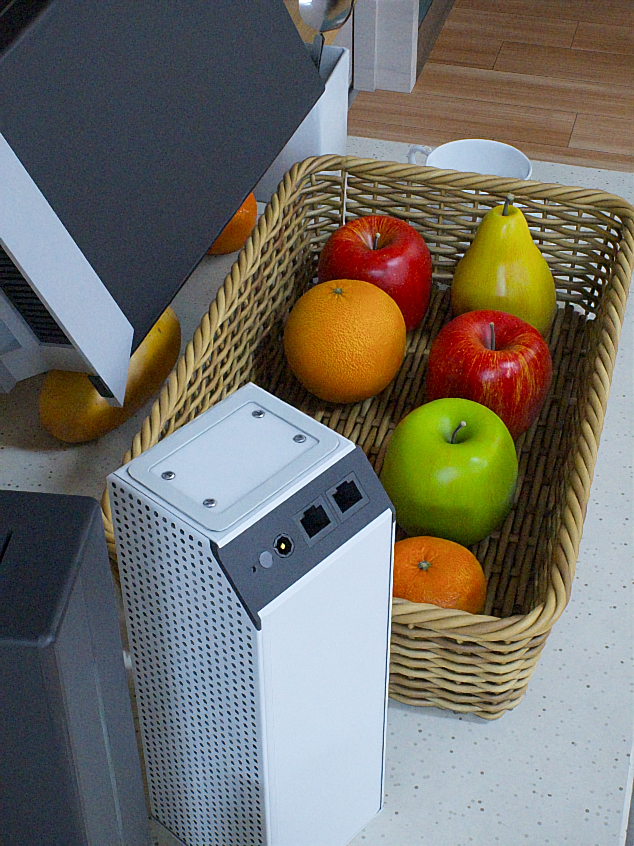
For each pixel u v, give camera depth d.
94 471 0.865
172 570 0.538
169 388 0.784
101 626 0.434
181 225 0.863
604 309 0.881
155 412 0.767
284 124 0.933
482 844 0.668
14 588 0.394
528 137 3.020
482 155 1.059
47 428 0.865
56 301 0.766
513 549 0.807
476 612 0.729
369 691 0.610
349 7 1.074
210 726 0.583
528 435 0.880
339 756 0.617
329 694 0.582
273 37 0.917
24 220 0.752
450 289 0.995
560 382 0.918
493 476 0.772
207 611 0.534
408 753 0.707
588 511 0.837
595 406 0.770
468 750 0.709
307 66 0.947
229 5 0.882
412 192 0.973
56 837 0.434
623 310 0.844
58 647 0.386
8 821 0.432
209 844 0.647
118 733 0.469
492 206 0.961
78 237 0.798
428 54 3.309
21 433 0.892
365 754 0.637
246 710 0.553
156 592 0.558
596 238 1.057
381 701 0.625
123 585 0.574
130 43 0.818
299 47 0.939
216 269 1.028
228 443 0.548
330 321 0.854
